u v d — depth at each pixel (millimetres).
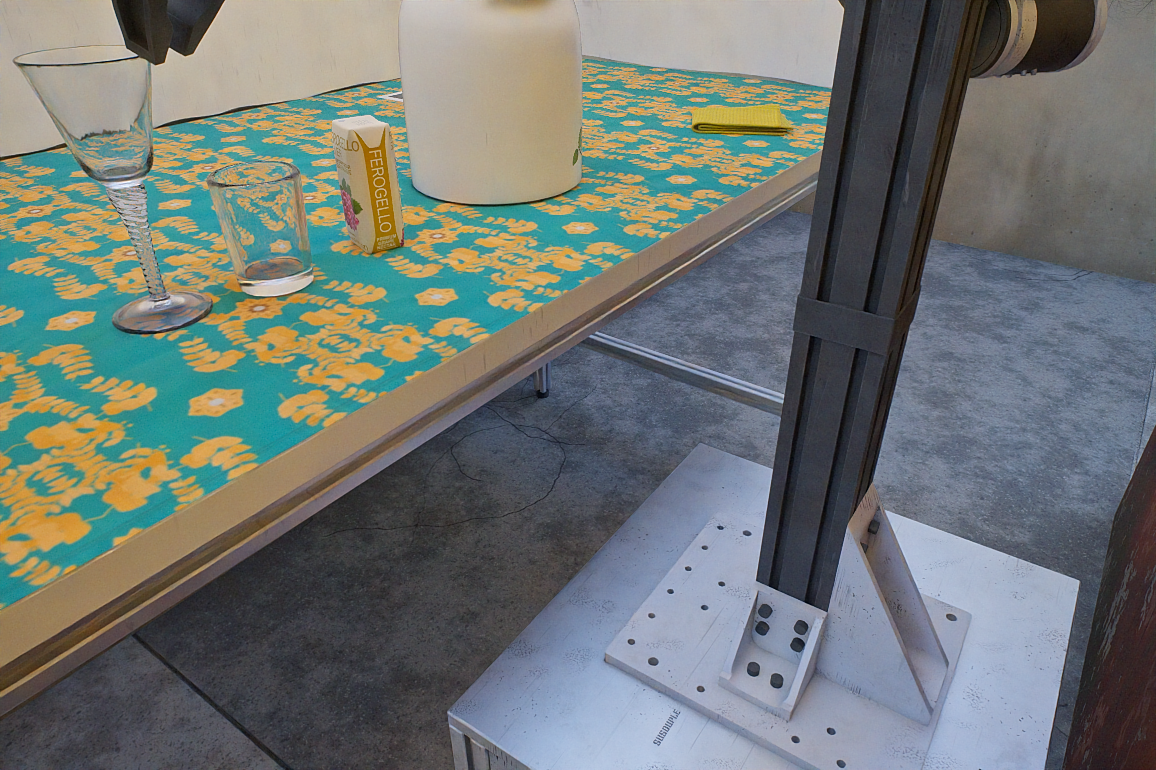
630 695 643
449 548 1466
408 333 534
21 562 349
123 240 685
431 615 1328
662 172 853
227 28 1087
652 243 674
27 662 359
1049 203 2548
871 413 517
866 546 583
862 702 625
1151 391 1927
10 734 1140
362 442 465
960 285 2465
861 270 479
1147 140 2330
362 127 607
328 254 656
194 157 911
